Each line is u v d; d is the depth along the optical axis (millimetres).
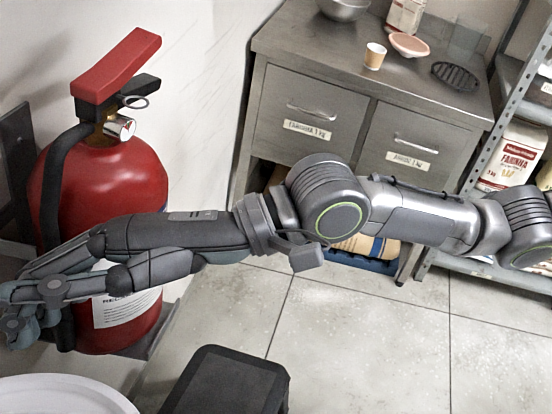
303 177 467
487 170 1729
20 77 495
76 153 501
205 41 994
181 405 1099
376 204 495
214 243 417
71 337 597
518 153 1687
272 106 1430
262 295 1695
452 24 1799
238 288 1681
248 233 434
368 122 1496
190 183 1204
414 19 1620
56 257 374
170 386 1362
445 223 577
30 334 374
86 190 493
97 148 502
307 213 443
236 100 1399
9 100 489
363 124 1501
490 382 1769
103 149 505
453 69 1607
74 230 506
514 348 1935
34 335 379
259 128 1476
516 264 680
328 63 1343
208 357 1203
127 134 508
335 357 1617
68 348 605
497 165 1714
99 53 623
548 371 1909
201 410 1106
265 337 1579
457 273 2145
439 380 1696
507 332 1987
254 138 1499
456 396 1673
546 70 1517
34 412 370
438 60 1665
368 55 1388
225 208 1727
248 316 1614
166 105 897
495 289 2157
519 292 2200
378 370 1639
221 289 1654
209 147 1273
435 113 1433
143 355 689
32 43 496
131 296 611
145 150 552
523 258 665
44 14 500
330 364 1591
